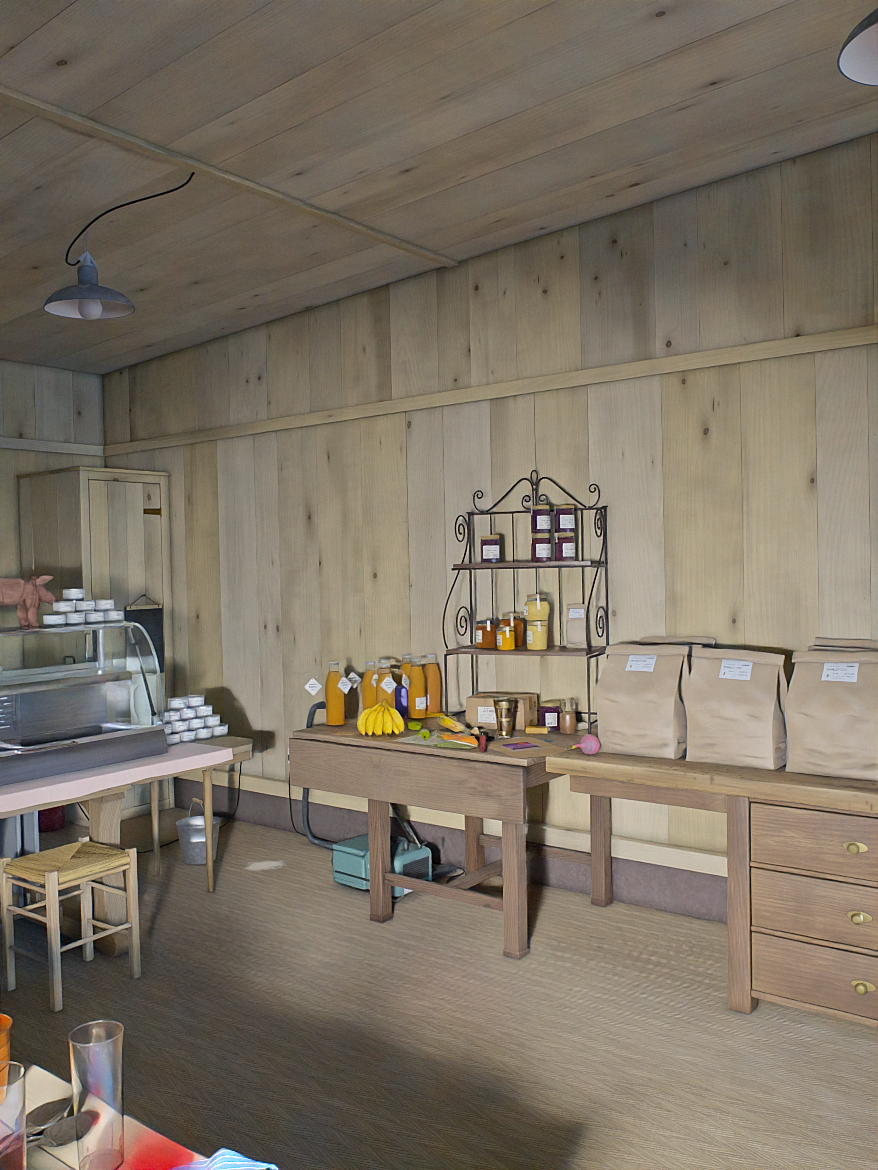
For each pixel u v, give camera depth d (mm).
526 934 3670
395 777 3916
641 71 3021
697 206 3954
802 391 3724
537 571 4472
